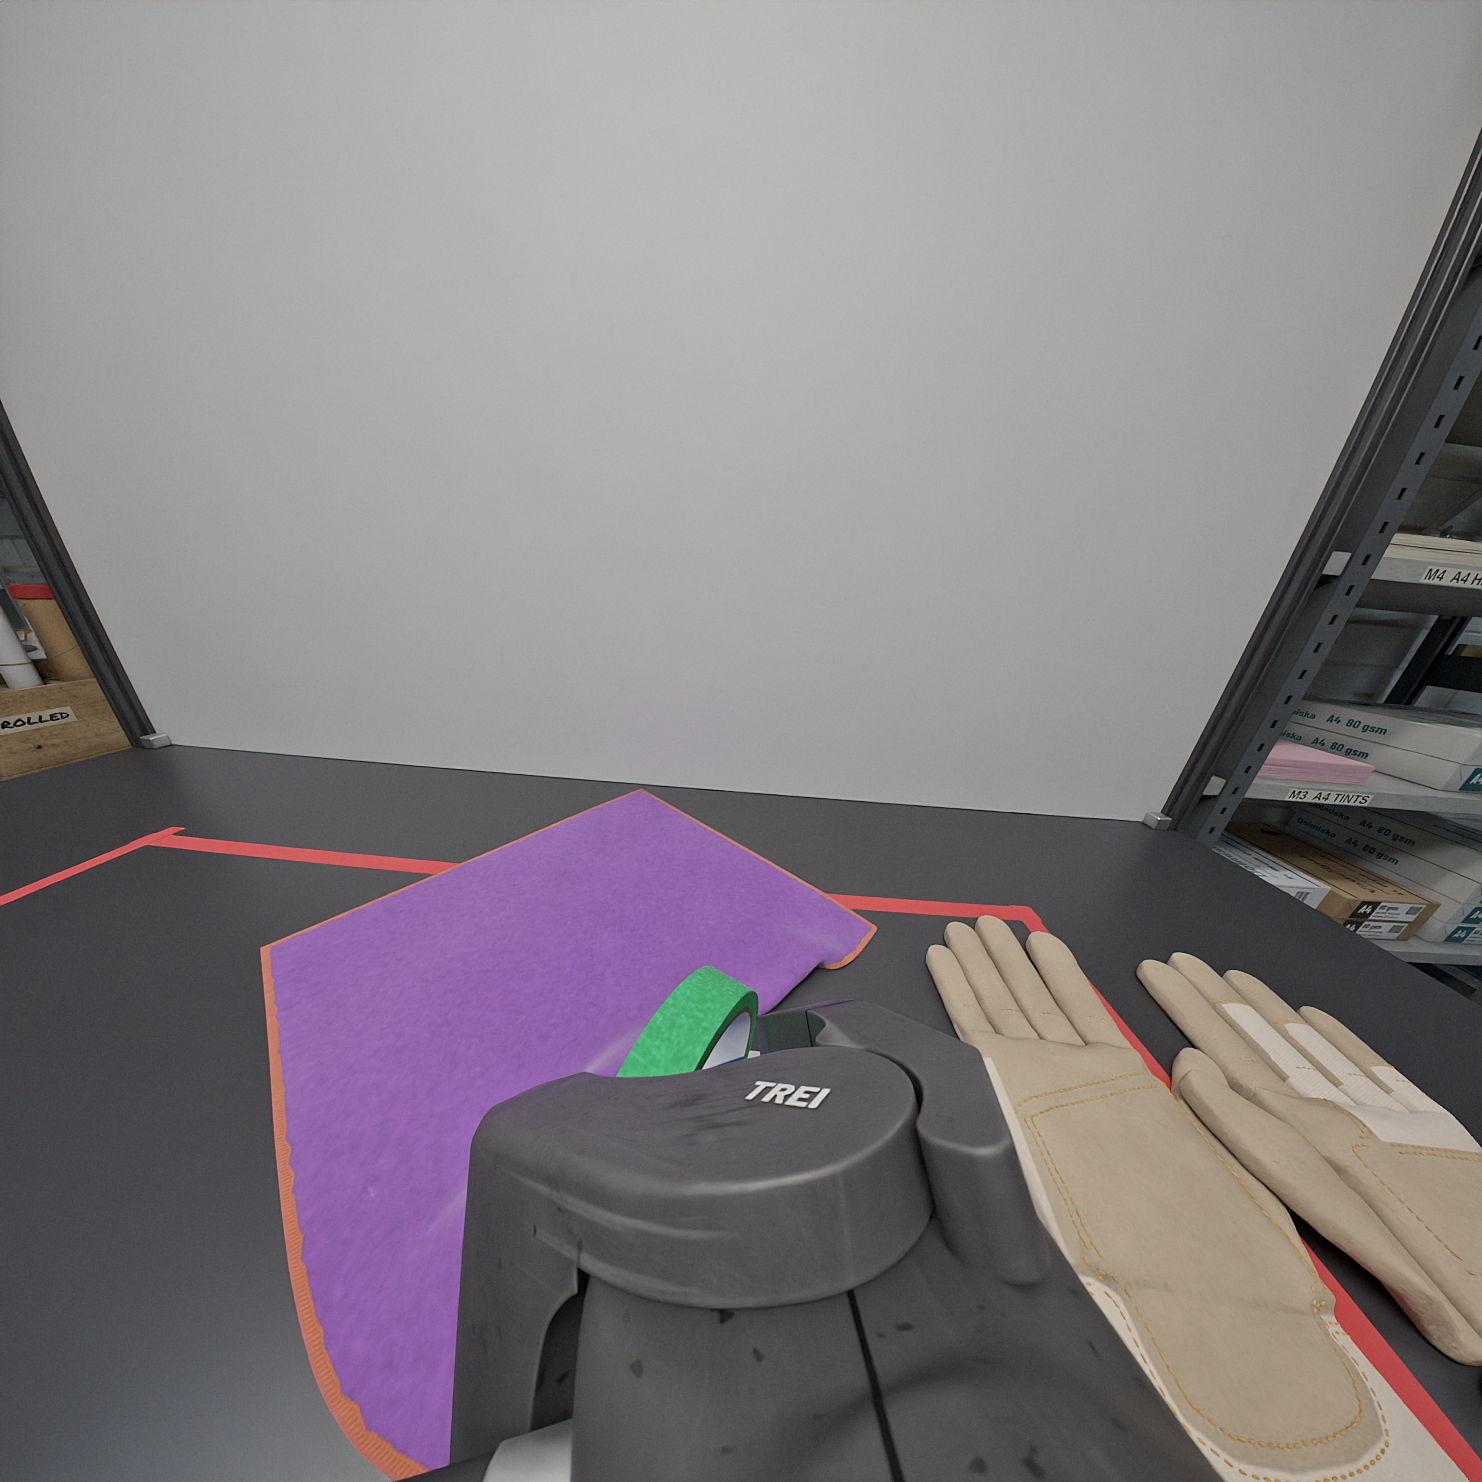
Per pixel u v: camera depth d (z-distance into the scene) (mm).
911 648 441
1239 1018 241
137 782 435
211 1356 115
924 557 406
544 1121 66
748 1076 71
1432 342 306
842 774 504
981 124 289
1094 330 332
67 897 278
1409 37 254
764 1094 64
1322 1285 134
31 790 401
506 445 384
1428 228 293
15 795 390
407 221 323
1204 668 435
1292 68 266
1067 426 359
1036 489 379
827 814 480
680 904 323
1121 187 298
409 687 485
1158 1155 168
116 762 474
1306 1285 133
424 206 319
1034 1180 165
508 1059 207
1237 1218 149
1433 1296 126
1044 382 348
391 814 416
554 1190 53
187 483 407
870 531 400
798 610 432
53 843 329
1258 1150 167
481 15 276
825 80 284
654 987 253
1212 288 317
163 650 481
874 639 440
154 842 343
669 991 251
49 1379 105
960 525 394
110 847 332
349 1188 156
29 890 279
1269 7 255
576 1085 83
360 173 312
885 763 496
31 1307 117
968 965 272
